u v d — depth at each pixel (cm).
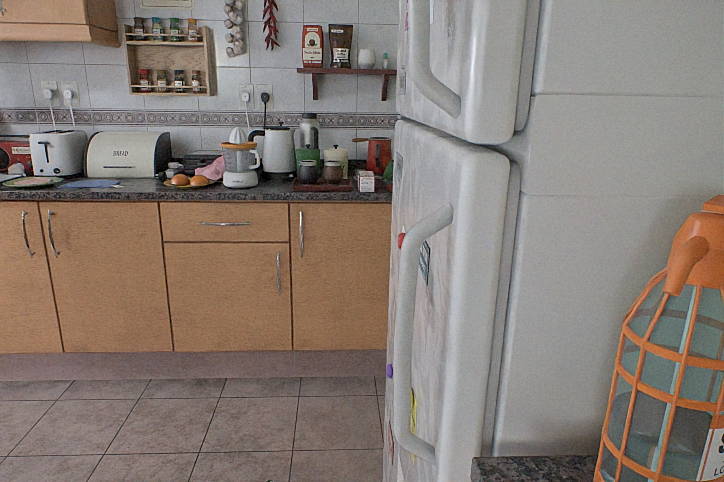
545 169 49.1
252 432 188.5
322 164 246.6
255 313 208.0
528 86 47.9
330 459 175.4
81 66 230.1
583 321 54.3
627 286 53.3
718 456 40.6
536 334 54.5
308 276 204.4
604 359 55.8
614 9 45.2
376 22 230.9
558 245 51.6
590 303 53.7
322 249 201.3
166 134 229.4
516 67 46.4
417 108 76.2
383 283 206.9
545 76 46.6
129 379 221.1
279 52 232.6
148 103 236.3
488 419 58.8
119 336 208.0
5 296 200.5
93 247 196.4
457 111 50.1
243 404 205.0
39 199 191.7
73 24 200.1
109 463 171.8
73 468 169.3
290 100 239.0
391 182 214.7
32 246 195.1
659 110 48.0
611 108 47.7
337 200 193.0
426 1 47.1
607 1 44.9
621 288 53.4
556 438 58.6
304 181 200.8
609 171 49.5
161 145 222.3
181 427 190.6
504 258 53.0
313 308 208.7
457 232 51.7
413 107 80.1
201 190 192.9
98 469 169.1
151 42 220.7
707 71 47.2
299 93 238.3
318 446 181.7
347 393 213.6
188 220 195.2
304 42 222.1
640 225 51.4
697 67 47.0
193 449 179.1
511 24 45.1
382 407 204.6
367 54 223.7
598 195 50.2
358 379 224.1
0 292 199.9
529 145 48.7
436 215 53.5
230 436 186.1
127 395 209.6
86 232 194.5
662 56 46.6
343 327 211.9
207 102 237.4
